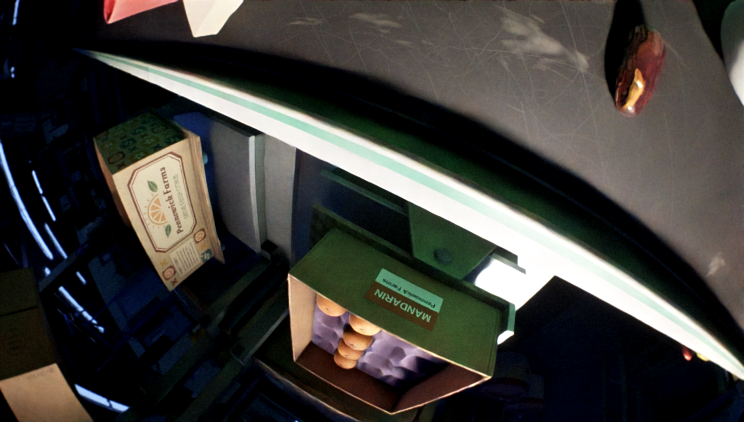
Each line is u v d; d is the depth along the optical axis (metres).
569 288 0.983
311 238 0.422
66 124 3.899
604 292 0.114
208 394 0.462
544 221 0.121
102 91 1.119
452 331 0.285
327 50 0.155
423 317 0.294
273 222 0.753
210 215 0.585
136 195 0.380
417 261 0.335
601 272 0.110
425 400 0.367
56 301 1.705
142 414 0.317
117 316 3.756
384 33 0.135
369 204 0.469
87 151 1.079
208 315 0.579
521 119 0.128
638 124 0.091
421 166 0.133
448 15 0.115
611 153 0.108
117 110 1.181
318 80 0.169
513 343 1.319
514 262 0.432
